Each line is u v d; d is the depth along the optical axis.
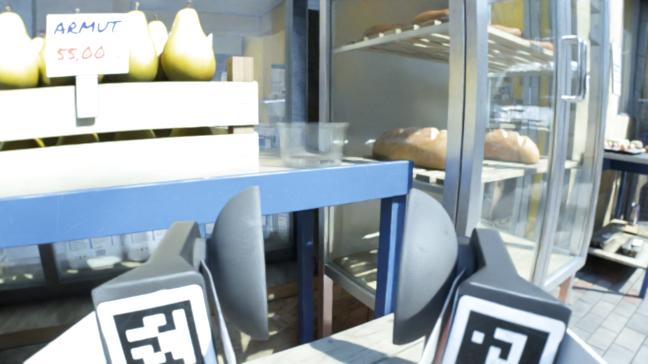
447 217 0.081
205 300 0.058
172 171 0.384
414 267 0.069
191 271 0.057
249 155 0.430
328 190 0.461
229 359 0.051
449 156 0.506
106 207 0.328
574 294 1.680
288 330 0.961
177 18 0.389
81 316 0.694
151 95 0.357
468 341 0.054
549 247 0.677
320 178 0.451
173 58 0.385
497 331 0.051
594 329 1.338
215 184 0.384
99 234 0.328
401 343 0.076
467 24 0.447
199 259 0.081
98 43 0.316
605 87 0.744
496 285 0.053
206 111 0.392
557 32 0.574
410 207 0.076
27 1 0.607
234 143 0.417
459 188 0.501
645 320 1.341
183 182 0.366
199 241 0.085
